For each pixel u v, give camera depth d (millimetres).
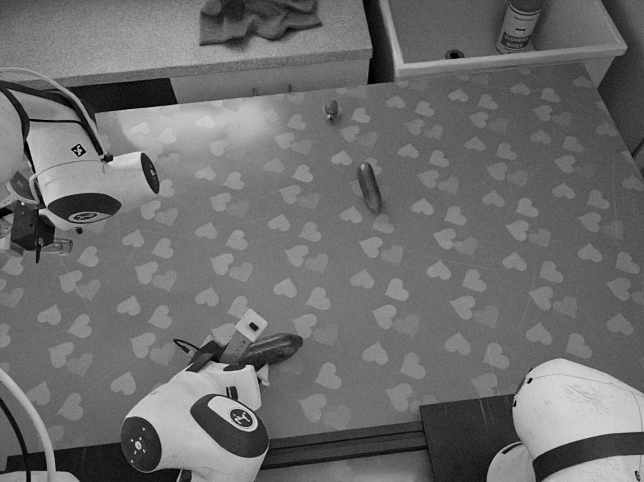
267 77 1426
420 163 1192
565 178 1160
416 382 951
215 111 1289
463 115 1259
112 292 1057
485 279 1047
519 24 1729
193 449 653
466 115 1259
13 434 927
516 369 957
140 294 1053
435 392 941
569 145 1205
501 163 1186
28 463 432
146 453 647
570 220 1107
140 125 1274
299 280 1058
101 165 774
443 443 855
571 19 1614
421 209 1132
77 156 747
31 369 984
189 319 1024
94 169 759
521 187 1152
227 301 1040
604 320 998
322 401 939
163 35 1393
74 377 974
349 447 862
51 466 424
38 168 750
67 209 750
